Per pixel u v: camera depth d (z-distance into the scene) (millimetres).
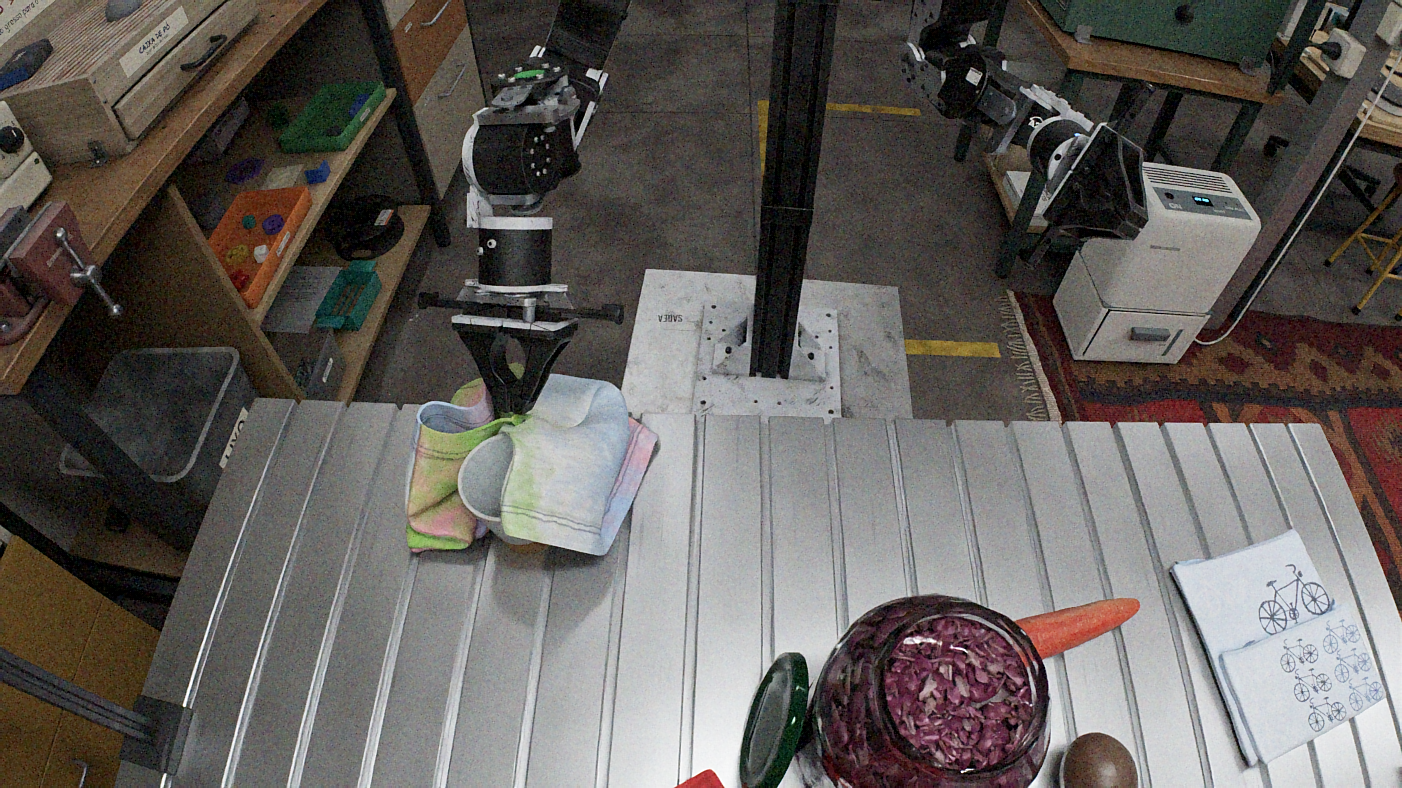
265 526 611
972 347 1753
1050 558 589
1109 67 1351
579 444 567
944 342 1763
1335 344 1755
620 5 616
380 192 1891
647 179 2186
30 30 814
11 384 575
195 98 894
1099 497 625
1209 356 1727
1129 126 472
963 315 1823
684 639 555
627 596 578
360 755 488
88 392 1331
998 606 564
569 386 666
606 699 535
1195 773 460
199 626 546
